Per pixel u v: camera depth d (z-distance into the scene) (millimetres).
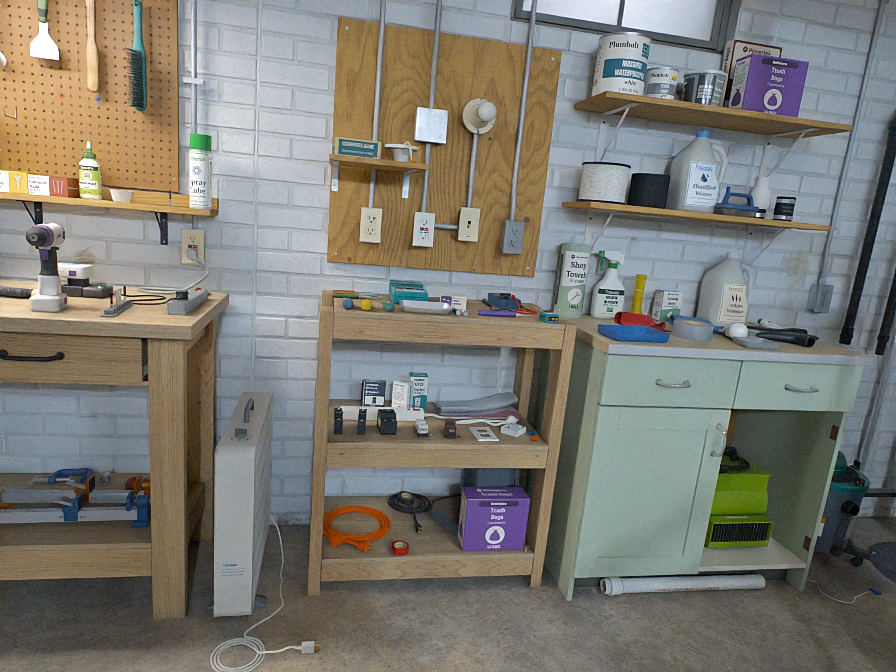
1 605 1703
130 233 1926
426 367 2216
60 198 1747
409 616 1814
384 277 2110
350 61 1910
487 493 1970
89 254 1919
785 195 2323
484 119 1869
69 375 1497
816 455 2090
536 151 2085
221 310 1873
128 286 1967
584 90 2088
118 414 2055
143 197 1891
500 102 2024
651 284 2306
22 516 1662
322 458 1768
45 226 1433
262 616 1756
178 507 1643
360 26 1892
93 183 1789
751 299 2401
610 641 1785
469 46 1965
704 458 1905
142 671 1517
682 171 2055
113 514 1716
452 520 2151
